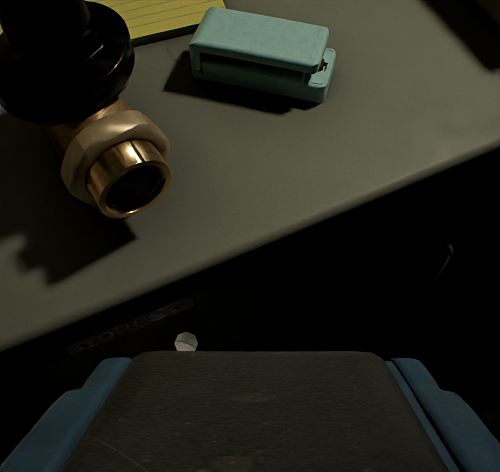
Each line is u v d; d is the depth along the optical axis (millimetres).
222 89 367
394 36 389
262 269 422
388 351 953
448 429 88
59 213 324
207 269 311
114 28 282
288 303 512
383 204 340
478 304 979
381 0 409
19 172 339
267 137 347
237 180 332
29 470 75
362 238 457
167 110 359
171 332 450
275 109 358
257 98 362
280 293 481
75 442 86
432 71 373
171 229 317
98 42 271
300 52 336
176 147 345
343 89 365
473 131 348
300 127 350
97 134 263
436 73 372
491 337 1115
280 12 403
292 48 337
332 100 361
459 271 702
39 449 81
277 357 52
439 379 1078
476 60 378
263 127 351
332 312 598
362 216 341
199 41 342
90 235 317
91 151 263
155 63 380
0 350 288
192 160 340
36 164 341
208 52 345
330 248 445
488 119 352
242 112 357
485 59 379
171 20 389
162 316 415
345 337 721
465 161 342
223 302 443
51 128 299
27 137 352
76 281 303
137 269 306
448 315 928
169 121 355
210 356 52
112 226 319
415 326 874
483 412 1042
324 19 398
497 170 475
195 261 308
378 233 464
